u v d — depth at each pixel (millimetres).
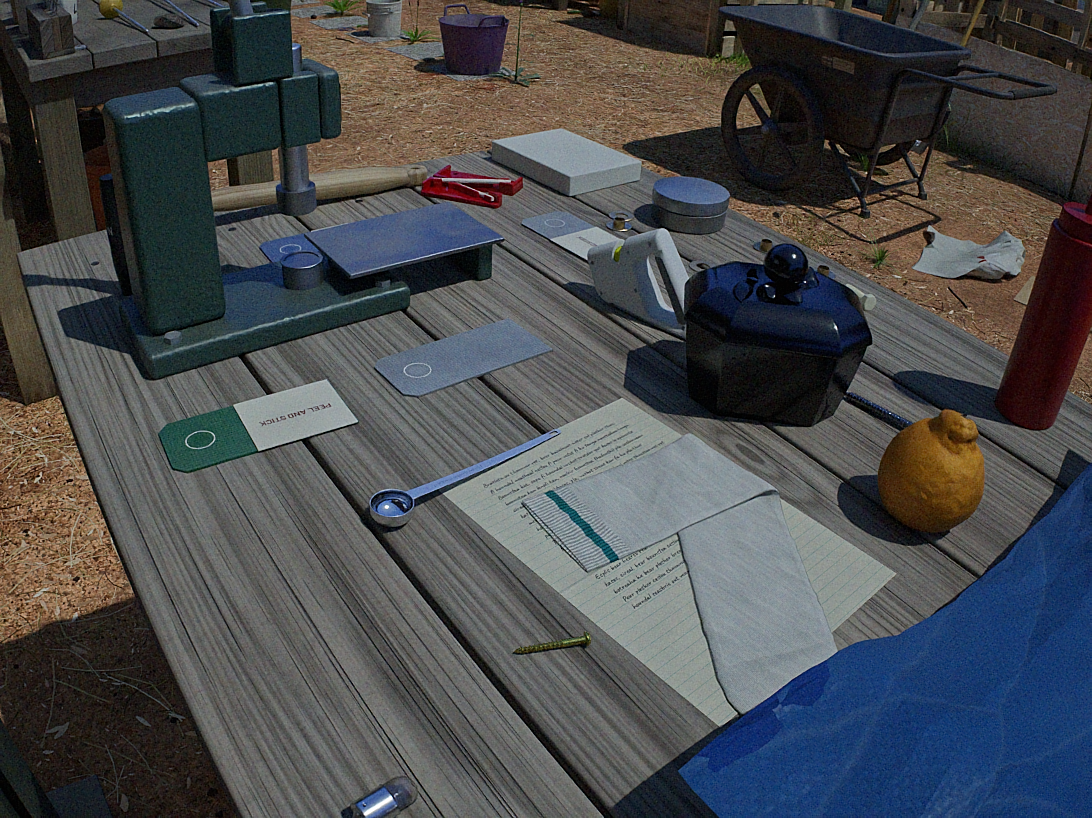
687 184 946
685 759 409
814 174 3741
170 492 553
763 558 522
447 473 582
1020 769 330
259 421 614
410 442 608
